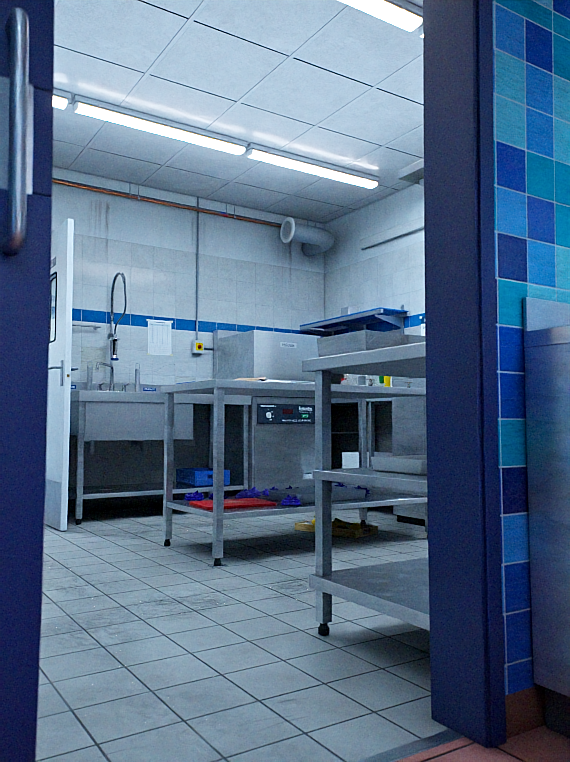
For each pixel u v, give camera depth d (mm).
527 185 1593
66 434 4230
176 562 3256
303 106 4201
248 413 5281
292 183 5523
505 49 1572
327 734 1460
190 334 5751
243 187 5618
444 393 1536
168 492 3697
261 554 3456
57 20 3342
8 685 872
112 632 2167
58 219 5193
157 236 5634
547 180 1636
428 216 1602
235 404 5470
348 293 6243
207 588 2740
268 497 3892
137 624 2252
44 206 928
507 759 1361
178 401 4900
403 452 4594
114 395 4641
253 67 3754
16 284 902
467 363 1481
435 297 1572
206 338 5833
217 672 1818
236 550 3565
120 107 4207
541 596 1489
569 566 1433
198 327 5797
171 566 3165
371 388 3707
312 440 5521
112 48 3577
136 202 5549
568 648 1430
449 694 1494
